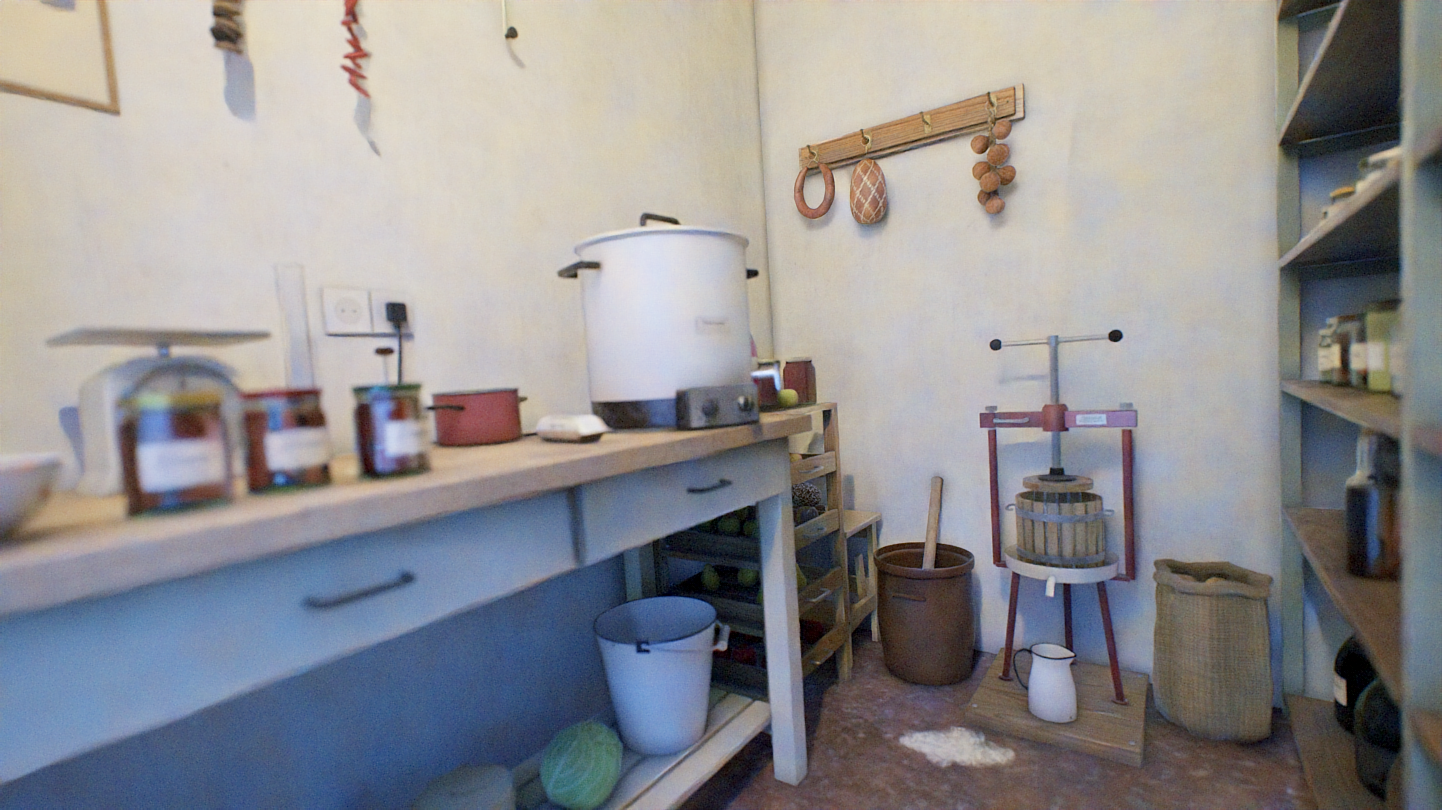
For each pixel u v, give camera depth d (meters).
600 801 1.225
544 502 0.915
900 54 2.158
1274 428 1.685
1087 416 1.759
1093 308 1.898
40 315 0.905
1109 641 1.729
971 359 2.109
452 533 0.799
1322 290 1.610
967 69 2.042
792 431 1.426
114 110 0.968
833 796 1.482
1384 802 1.261
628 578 1.790
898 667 2.008
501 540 0.856
